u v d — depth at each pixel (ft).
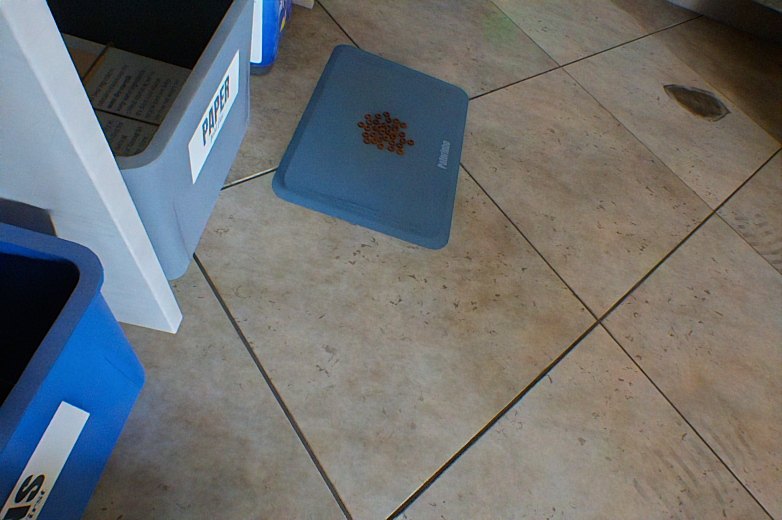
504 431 1.654
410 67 2.651
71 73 0.613
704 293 2.336
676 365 2.037
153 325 1.458
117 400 1.183
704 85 3.602
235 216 1.810
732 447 1.891
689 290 2.317
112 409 1.164
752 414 2.011
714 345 2.165
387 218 2.004
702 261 2.465
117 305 1.327
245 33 1.508
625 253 2.328
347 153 2.141
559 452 1.670
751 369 2.150
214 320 1.573
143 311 1.340
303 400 1.516
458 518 1.459
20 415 0.665
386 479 1.460
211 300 1.606
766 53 4.344
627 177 2.675
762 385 2.117
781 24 4.355
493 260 2.061
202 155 1.389
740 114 3.511
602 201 2.495
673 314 2.197
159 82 1.622
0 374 1.304
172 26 1.664
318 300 1.720
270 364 1.548
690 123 3.221
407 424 1.570
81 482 1.101
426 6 3.057
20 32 0.505
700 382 2.024
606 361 1.942
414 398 1.625
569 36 3.403
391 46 2.707
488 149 2.458
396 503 1.432
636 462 1.735
